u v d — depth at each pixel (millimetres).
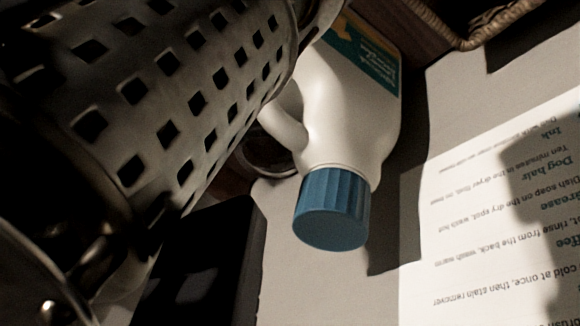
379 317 358
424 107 494
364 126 392
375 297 375
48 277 58
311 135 375
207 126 95
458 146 407
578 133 314
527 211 308
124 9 86
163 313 71
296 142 370
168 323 68
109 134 71
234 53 107
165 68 90
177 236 89
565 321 247
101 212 70
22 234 55
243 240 78
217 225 86
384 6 489
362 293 391
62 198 70
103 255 70
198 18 99
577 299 249
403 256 377
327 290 432
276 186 689
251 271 75
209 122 96
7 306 66
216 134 101
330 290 428
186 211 97
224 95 102
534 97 371
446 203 375
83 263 68
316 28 199
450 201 372
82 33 77
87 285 66
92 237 76
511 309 275
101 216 70
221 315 65
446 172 398
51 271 58
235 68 107
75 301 62
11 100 62
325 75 392
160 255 86
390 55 491
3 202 77
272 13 128
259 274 78
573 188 291
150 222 80
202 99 99
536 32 420
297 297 465
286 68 147
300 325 432
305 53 392
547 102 354
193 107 96
